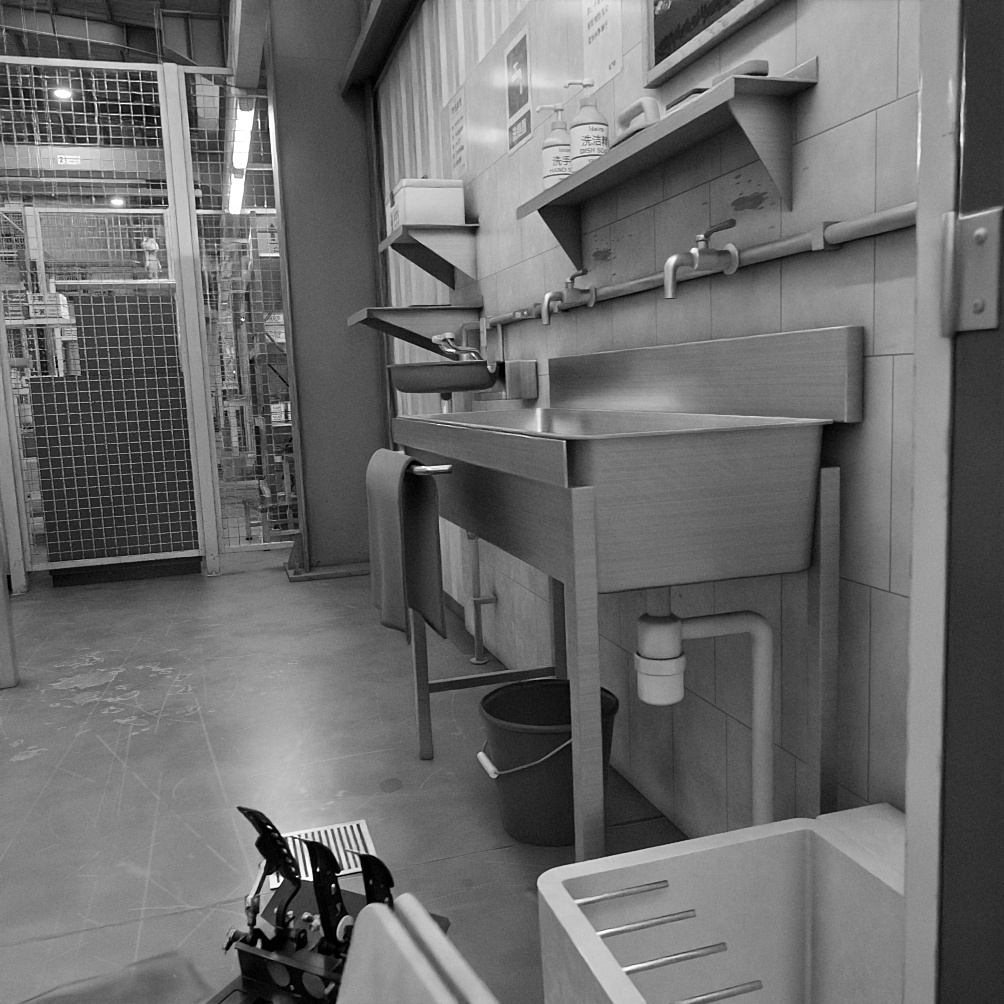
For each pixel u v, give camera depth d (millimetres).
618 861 1082
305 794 2030
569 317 2134
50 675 2991
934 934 501
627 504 1120
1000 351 428
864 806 1192
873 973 1044
